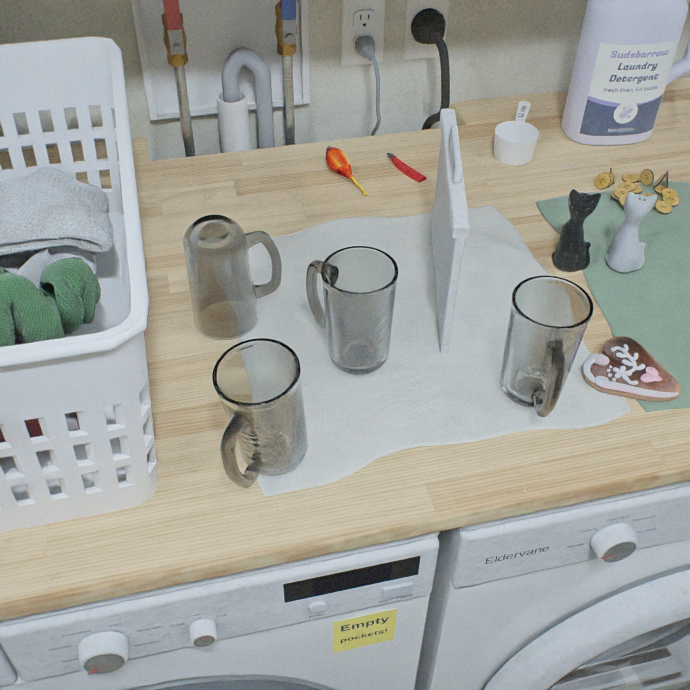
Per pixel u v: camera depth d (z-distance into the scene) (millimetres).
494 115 1410
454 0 1320
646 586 1053
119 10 1210
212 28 1254
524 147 1271
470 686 1171
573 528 916
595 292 1077
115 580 776
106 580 775
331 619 941
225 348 998
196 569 791
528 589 1006
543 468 873
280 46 1255
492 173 1280
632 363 962
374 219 1187
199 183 1253
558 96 1460
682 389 956
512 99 1451
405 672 1087
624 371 954
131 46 1250
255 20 1261
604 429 912
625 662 1403
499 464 876
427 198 1230
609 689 1370
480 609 1012
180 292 1072
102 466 770
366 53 1294
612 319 1040
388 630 990
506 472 869
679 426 916
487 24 1361
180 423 913
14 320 833
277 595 866
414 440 898
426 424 913
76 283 843
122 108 911
